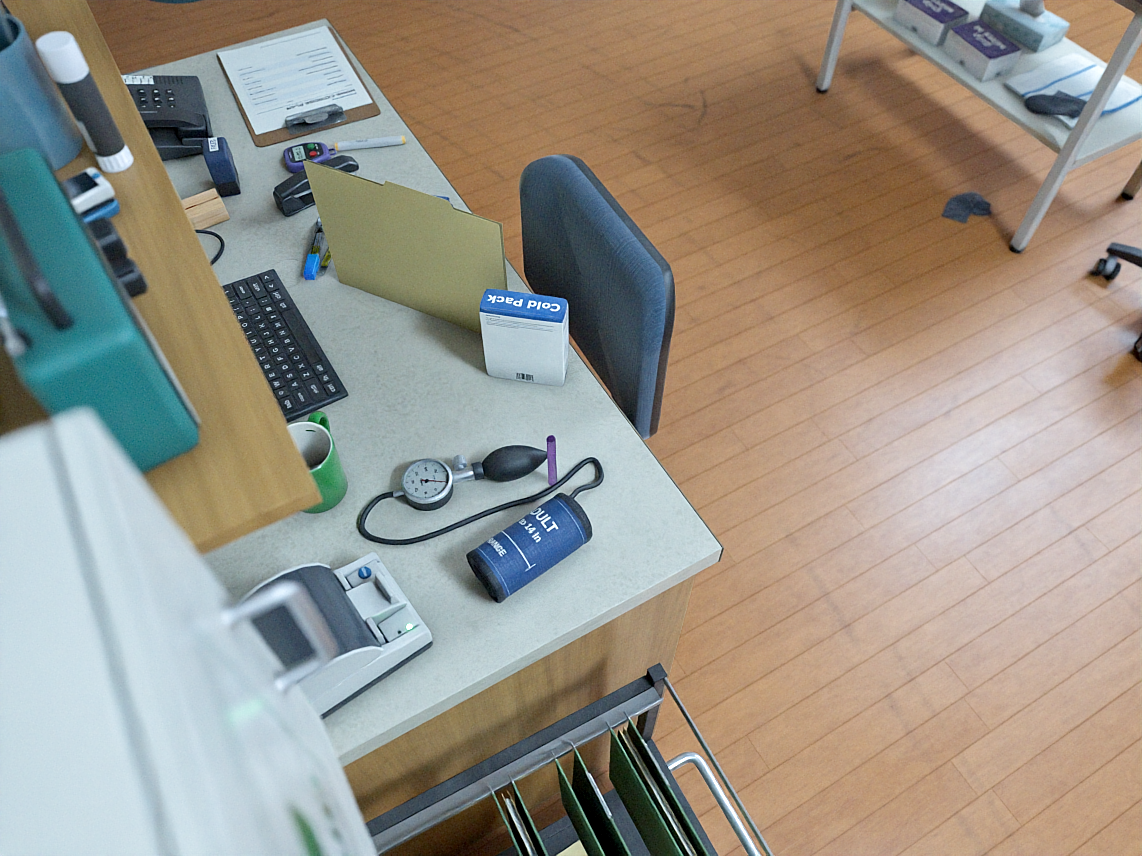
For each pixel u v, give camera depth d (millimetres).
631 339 1202
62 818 253
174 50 2995
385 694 980
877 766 1651
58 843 249
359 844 532
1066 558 1902
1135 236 2482
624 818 1506
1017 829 1589
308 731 541
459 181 2609
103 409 565
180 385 685
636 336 1182
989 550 1912
